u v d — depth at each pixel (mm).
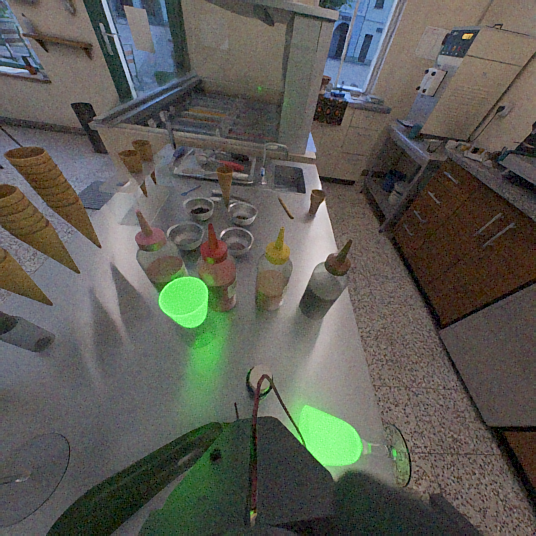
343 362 383
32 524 225
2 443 261
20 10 1979
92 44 2144
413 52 2131
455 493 939
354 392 352
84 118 2274
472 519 892
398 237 1969
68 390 304
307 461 97
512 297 1041
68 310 380
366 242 2075
